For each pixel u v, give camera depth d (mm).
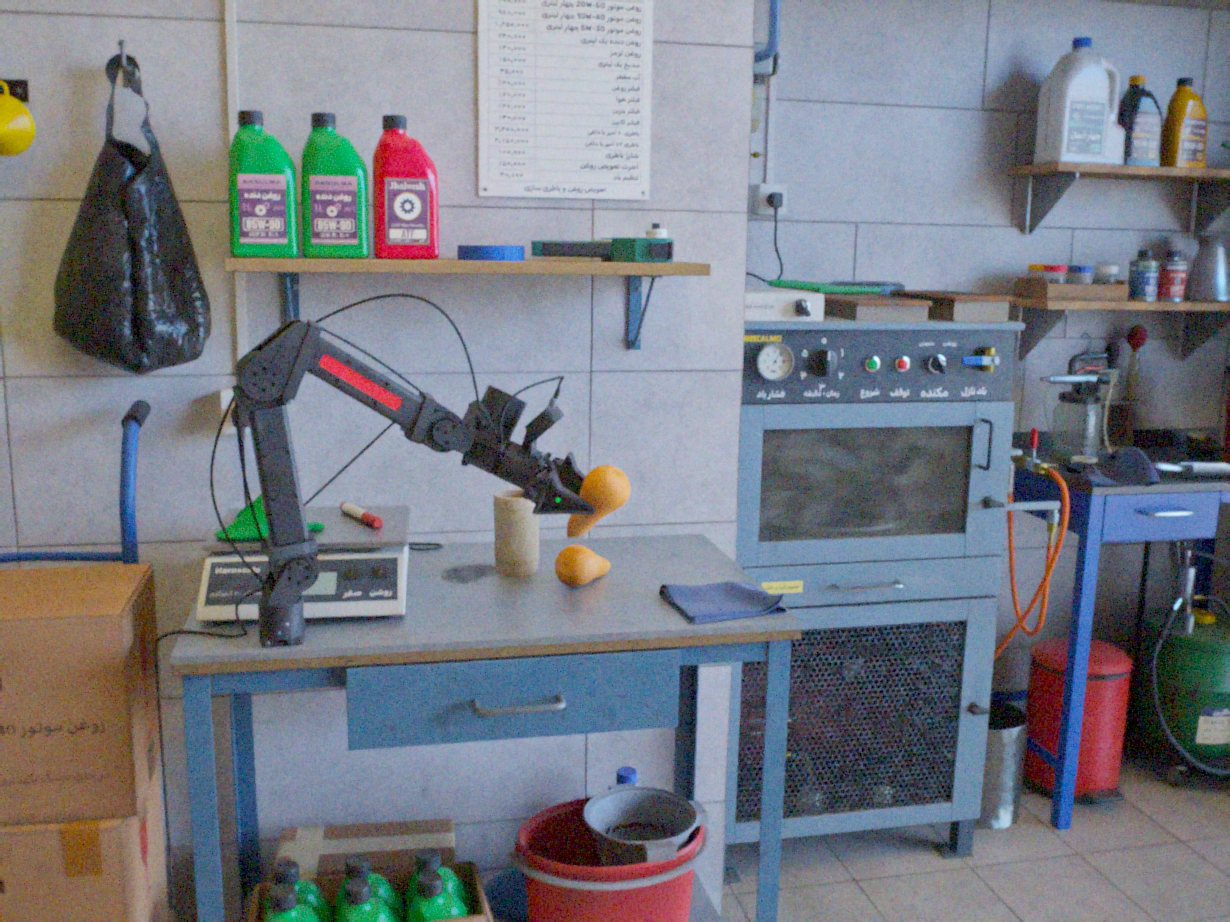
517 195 1986
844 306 2430
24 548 1927
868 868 2587
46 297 1862
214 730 2052
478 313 2014
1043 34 2875
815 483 2864
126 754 1572
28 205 1831
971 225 2931
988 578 2499
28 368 1876
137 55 1824
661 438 2127
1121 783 3012
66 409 1899
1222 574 3293
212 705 2043
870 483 2895
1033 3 2855
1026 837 2730
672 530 2164
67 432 1906
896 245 2896
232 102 1860
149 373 1917
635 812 1977
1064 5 2873
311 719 2086
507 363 2041
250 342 1943
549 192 1996
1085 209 2988
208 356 1932
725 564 1968
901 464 2904
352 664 1548
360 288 1964
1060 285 2798
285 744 2084
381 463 2027
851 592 2434
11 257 1840
